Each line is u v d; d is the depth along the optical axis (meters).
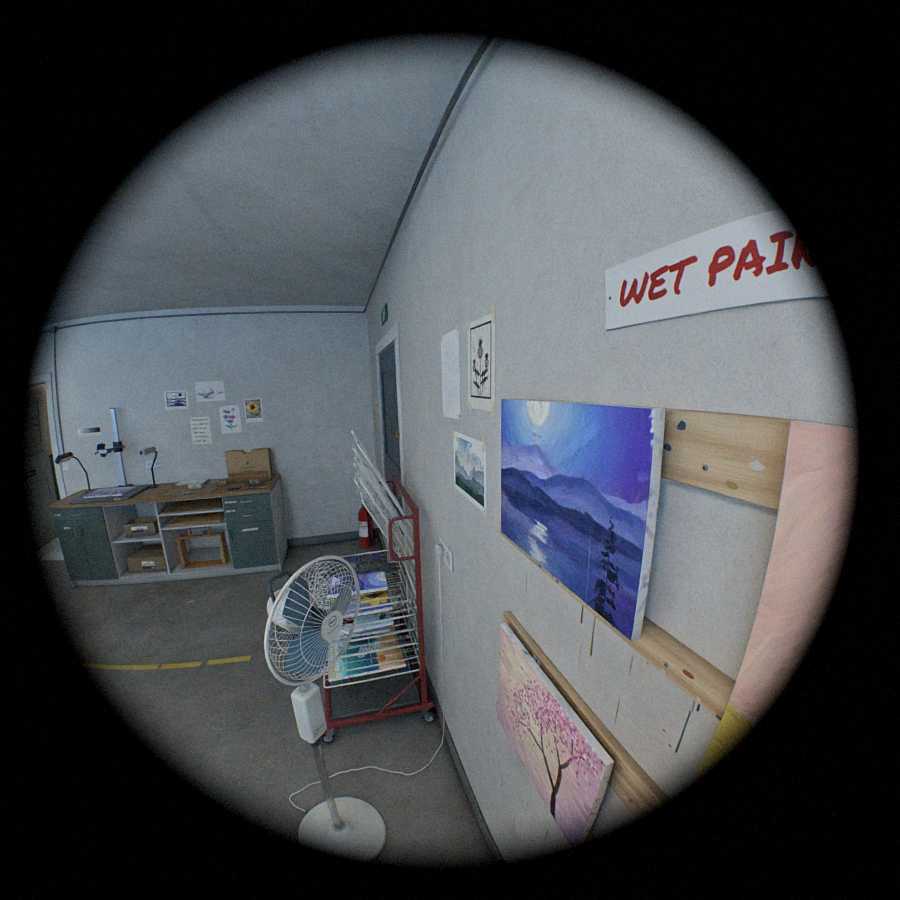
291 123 1.059
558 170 0.590
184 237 1.843
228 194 1.469
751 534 0.341
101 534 3.009
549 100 0.576
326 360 3.945
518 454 0.723
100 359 3.286
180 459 3.678
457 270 1.128
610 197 0.485
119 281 2.361
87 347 3.223
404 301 1.962
